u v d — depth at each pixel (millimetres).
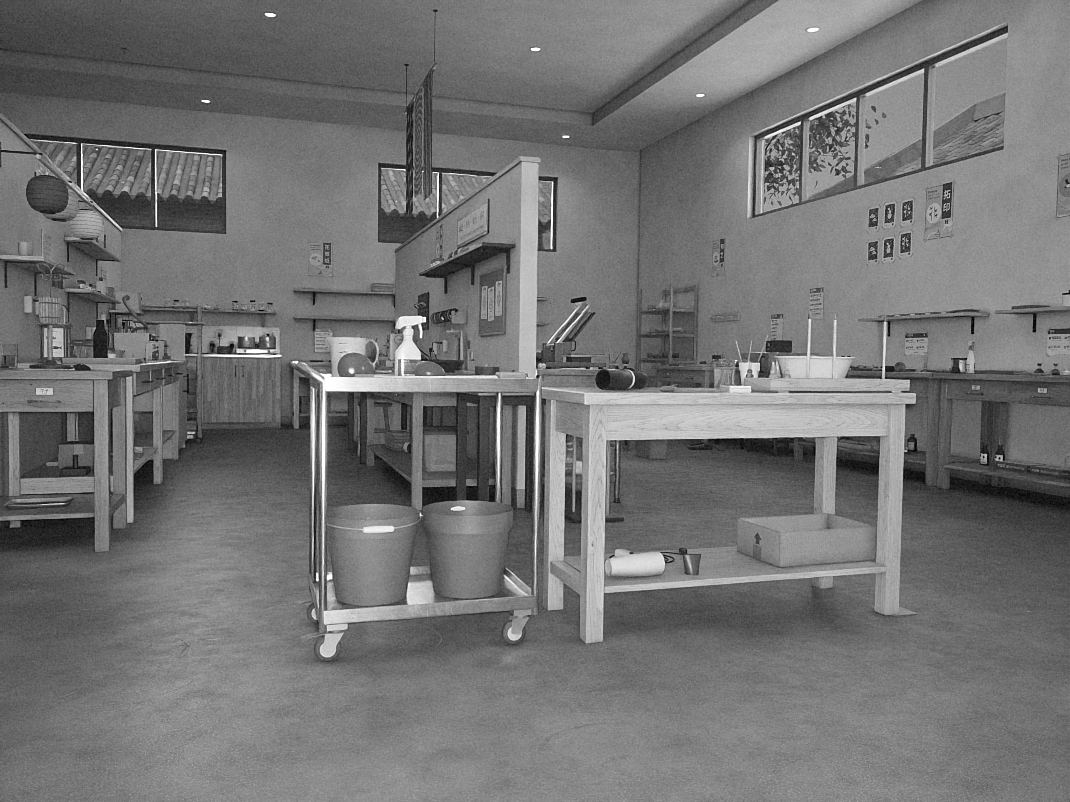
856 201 7742
